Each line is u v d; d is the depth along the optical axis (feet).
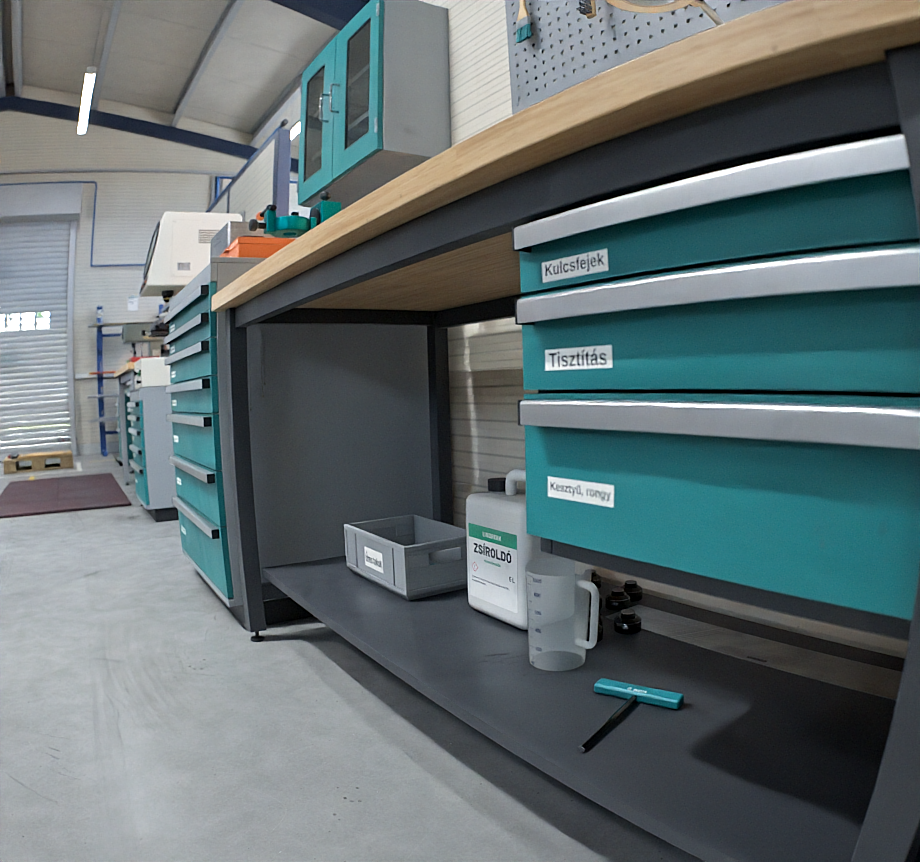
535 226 2.006
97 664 4.623
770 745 2.277
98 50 19.433
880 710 2.358
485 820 2.907
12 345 22.510
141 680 4.418
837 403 1.311
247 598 5.291
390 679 4.662
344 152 6.749
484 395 6.463
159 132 25.093
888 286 1.117
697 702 2.750
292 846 2.654
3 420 22.506
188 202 26.518
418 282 4.428
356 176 6.956
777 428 1.379
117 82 22.184
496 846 2.688
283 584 4.890
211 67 21.560
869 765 1.968
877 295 1.196
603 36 4.567
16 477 17.391
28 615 5.594
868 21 0.917
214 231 11.046
